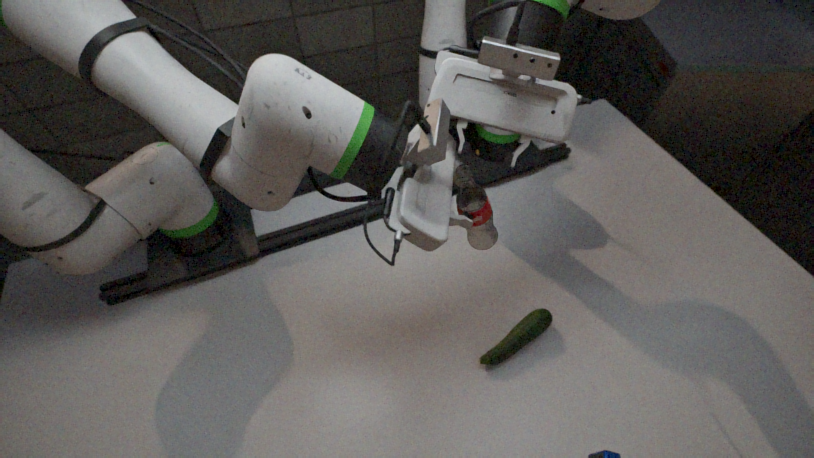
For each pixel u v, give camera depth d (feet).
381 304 2.941
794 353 2.813
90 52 1.482
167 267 2.902
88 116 5.677
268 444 2.355
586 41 7.614
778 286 3.153
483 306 2.959
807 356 2.803
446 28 2.836
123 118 5.900
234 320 2.826
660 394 2.608
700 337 2.864
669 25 5.652
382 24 6.492
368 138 1.451
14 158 1.786
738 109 5.645
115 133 6.016
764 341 2.862
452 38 2.879
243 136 1.440
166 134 1.614
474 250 3.270
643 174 3.899
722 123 5.848
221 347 2.703
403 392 2.562
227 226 3.070
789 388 2.660
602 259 3.257
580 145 4.138
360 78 7.088
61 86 5.260
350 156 1.448
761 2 6.251
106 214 2.247
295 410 2.474
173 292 2.945
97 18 1.491
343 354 2.701
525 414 2.505
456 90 1.664
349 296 2.973
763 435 2.476
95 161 6.211
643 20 5.726
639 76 6.038
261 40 5.885
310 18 5.942
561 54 8.780
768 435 2.477
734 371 2.719
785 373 2.722
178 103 1.560
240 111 1.407
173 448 2.326
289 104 1.326
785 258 3.326
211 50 1.844
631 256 3.285
